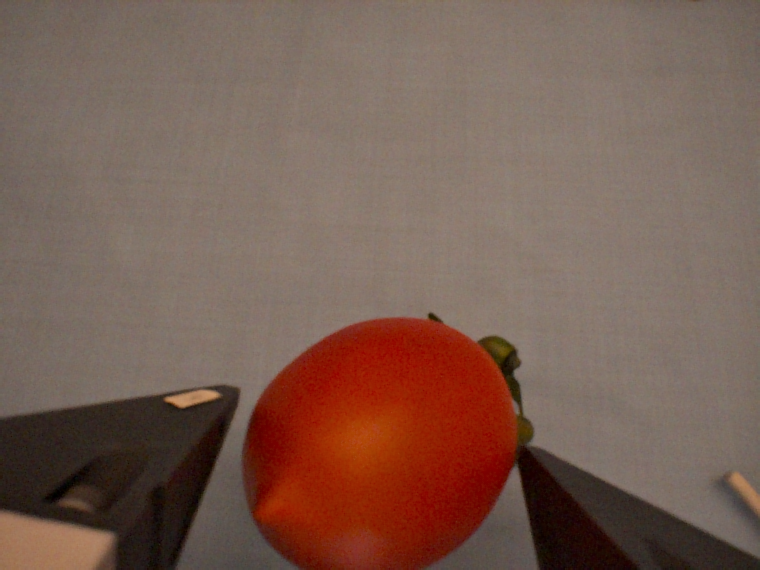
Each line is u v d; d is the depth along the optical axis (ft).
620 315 0.562
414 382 0.333
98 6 0.711
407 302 0.571
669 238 0.588
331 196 0.613
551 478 0.344
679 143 0.625
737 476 0.483
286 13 0.699
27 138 0.647
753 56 0.663
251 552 0.498
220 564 0.495
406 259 0.587
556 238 0.591
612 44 0.673
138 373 0.553
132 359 0.558
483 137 0.633
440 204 0.607
